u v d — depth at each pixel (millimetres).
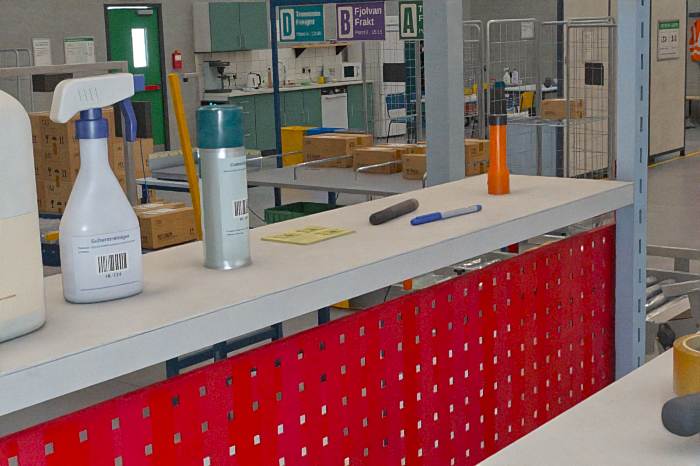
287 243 1429
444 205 1678
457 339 1541
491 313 1606
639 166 1858
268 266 1297
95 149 1140
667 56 13664
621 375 1916
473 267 4627
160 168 8177
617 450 1037
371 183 7110
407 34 7178
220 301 1140
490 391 1622
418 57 10347
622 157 1852
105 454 1071
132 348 1032
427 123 6483
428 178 6539
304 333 1276
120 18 14269
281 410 1266
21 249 1021
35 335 1036
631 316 1888
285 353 1263
